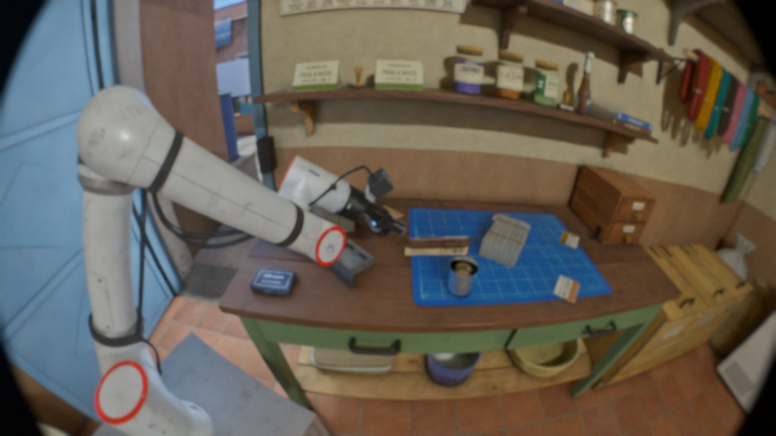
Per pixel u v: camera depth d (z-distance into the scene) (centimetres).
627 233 77.9
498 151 96.5
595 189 85.4
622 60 69.1
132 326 30.9
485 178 102.4
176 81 143.6
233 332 133.7
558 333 63.4
